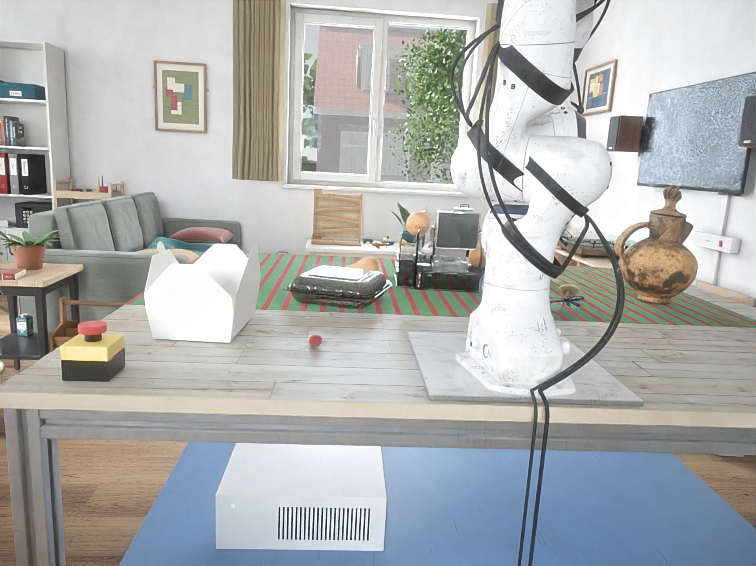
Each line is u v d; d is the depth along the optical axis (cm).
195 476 167.0
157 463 218.0
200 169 500.5
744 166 274.0
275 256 203.4
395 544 141.7
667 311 150.7
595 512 159.6
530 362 88.9
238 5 468.3
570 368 85.7
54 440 87.9
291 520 136.1
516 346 89.6
